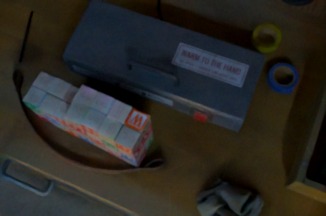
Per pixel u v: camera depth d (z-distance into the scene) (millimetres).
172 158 719
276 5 824
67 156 727
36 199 1558
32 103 665
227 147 723
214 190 674
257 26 808
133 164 700
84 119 619
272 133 729
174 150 724
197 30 810
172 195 696
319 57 779
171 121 743
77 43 729
